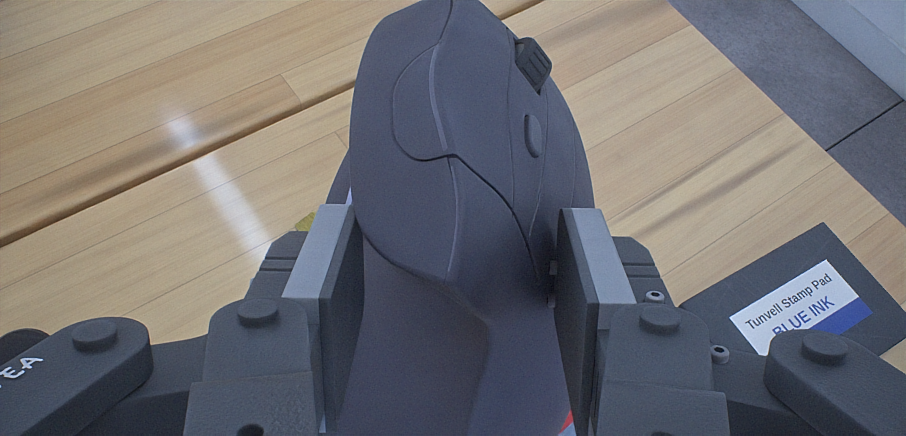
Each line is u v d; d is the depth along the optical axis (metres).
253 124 0.472
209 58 0.490
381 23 0.172
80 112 0.460
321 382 0.118
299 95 0.484
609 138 0.495
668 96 0.518
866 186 1.759
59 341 0.102
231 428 0.079
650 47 0.537
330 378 0.119
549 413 0.167
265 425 0.079
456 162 0.125
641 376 0.096
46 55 0.477
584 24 0.541
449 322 0.159
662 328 0.104
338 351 0.123
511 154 0.141
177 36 0.495
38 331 0.330
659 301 0.121
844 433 0.091
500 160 0.137
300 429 0.079
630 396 0.084
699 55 0.539
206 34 0.499
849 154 1.799
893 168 1.793
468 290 0.121
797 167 0.501
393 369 0.172
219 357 0.099
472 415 0.157
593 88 0.514
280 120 0.484
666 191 0.480
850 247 0.475
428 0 0.172
